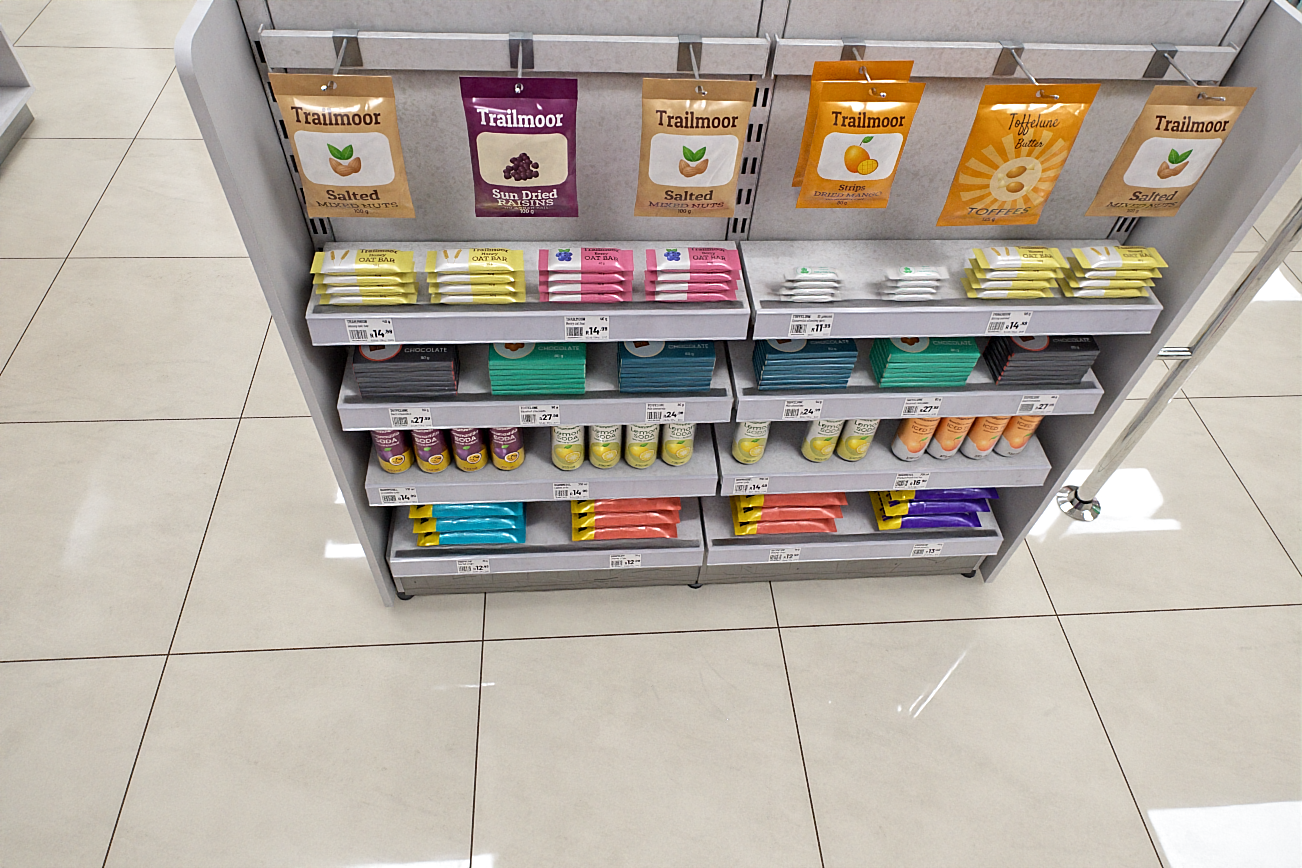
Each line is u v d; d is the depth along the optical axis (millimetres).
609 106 1078
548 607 1733
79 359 2100
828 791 1528
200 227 2451
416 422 1270
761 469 1461
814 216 1235
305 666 1626
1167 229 1224
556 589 1760
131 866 1393
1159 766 1589
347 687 1604
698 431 1509
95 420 1980
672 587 1778
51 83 2902
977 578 1831
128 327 2179
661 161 990
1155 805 1542
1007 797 1538
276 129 1072
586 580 1724
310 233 1193
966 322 1195
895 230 1266
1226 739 1629
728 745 1572
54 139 2692
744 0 988
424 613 1710
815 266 1225
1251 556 1905
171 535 1795
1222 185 1119
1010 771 1568
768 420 1323
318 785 1489
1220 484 2035
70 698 1563
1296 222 1347
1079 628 1766
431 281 1095
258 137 1009
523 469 1435
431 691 1608
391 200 1011
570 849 1444
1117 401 1353
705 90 946
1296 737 1639
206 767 1498
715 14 998
